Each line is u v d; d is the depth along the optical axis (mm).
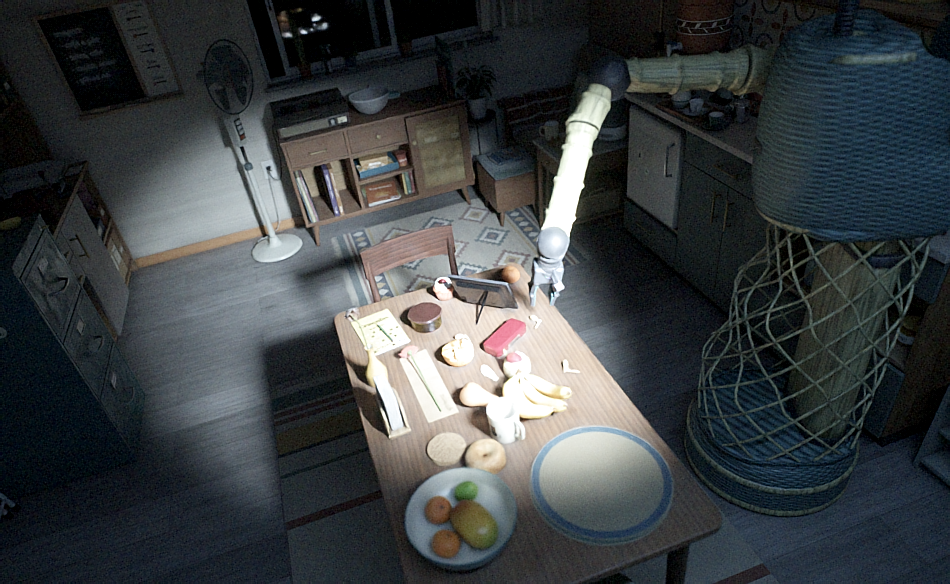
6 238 2387
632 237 3719
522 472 1537
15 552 2476
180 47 3620
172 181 4007
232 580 2249
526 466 1550
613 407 1667
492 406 1622
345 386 2995
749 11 2856
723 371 2417
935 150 1454
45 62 3461
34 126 3575
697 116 2803
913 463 2247
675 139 2889
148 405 3082
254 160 4093
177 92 3726
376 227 4238
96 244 3506
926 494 2157
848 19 1448
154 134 3826
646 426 1600
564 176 1662
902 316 1735
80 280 3020
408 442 1664
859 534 2075
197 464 2724
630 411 1648
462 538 1369
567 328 1954
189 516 2504
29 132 3583
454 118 3904
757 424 2217
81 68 3520
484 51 4168
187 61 3669
